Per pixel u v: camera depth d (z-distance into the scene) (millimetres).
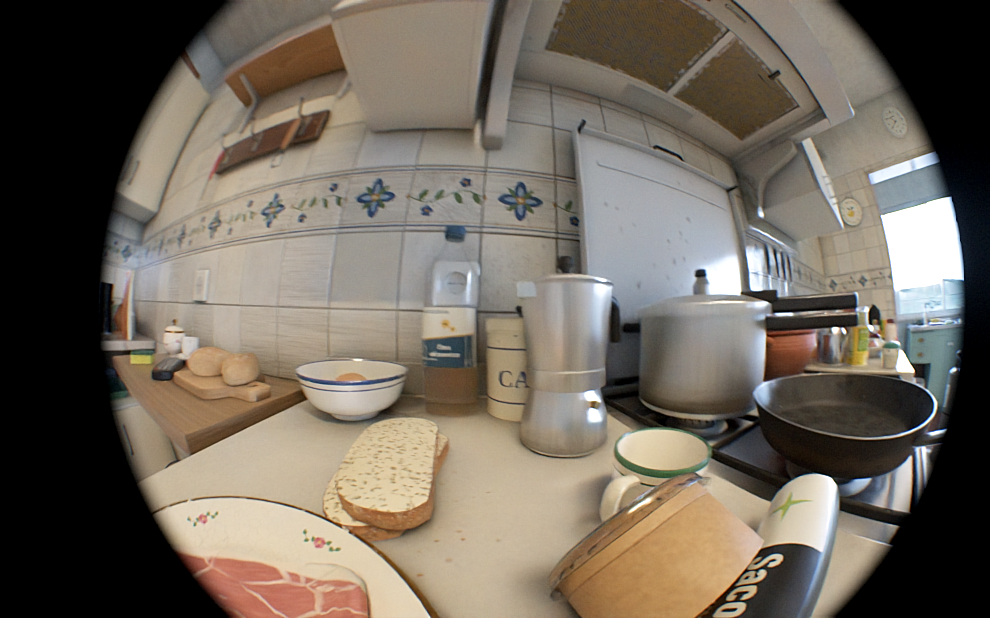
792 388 214
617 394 431
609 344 465
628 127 571
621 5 239
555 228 493
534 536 109
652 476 98
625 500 108
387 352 404
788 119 361
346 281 392
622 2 230
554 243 490
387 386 259
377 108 338
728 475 177
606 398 409
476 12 177
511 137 486
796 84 218
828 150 712
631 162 524
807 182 424
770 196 601
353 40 163
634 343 478
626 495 108
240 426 144
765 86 302
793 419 173
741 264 602
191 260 238
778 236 764
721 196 611
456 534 105
